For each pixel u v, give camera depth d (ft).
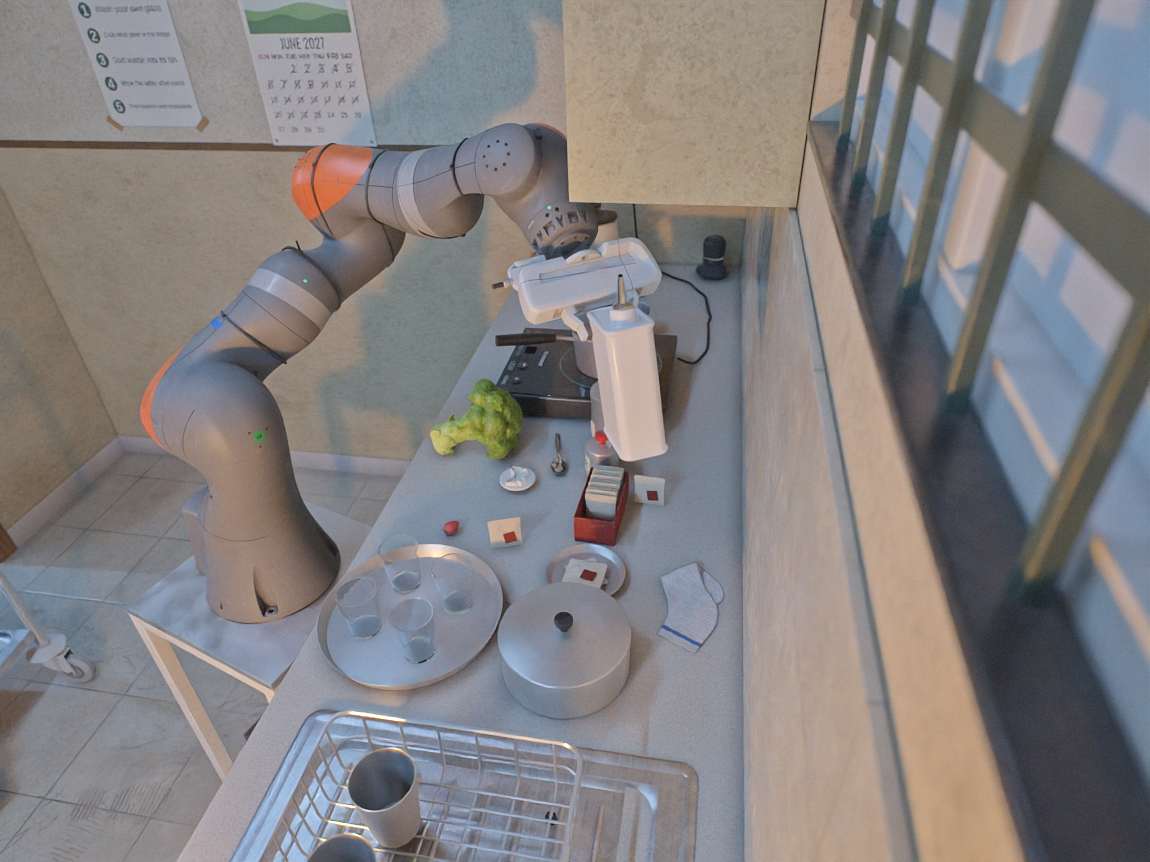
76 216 8.024
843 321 1.713
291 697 3.283
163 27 6.697
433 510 4.282
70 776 6.188
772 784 2.062
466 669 3.373
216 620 4.306
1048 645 0.758
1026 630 0.775
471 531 4.125
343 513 8.805
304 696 3.285
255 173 7.359
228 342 3.872
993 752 0.684
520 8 6.096
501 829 2.792
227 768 5.390
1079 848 0.597
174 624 4.292
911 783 0.973
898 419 1.104
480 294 7.679
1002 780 0.661
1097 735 0.676
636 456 3.127
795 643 1.842
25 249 8.324
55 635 6.813
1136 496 0.802
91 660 7.162
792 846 1.656
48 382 8.749
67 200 7.929
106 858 5.632
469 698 3.248
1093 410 0.676
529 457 4.665
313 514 5.044
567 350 5.374
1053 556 0.761
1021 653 0.751
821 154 2.242
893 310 1.383
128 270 8.308
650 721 3.126
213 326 3.881
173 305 8.473
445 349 8.147
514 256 7.367
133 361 9.070
